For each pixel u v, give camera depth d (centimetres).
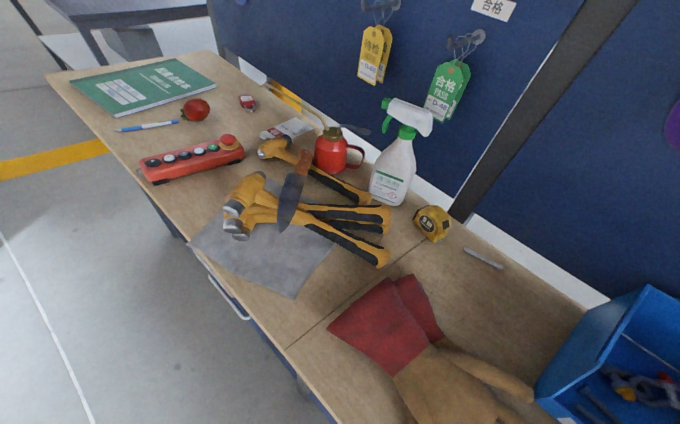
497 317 55.8
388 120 56.6
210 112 87.0
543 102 48.1
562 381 43.2
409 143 58.3
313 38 74.6
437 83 53.1
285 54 85.4
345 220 62.5
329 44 71.9
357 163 79.5
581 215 52.5
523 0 43.3
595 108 43.8
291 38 80.2
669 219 45.1
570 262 58.5
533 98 48.7
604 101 42.8
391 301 50.5
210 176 71.0
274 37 84.9
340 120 83.6
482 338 53.0
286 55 85.3
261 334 110.0
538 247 61.5
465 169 63.6
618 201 47.8
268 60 92.6
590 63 41.8
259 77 223.3
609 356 53.2
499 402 43.1
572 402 47.9
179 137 78.7
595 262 55.3
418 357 45.7
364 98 73.0
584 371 41.1
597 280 56.9
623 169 45.3
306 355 48.2
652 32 37.3
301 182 62.8
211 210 64.7
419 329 48.8
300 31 76.5
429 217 62.3
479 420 41.4
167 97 86.9
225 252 58.4
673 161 41.5
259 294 53.9
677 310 48.1
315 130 86.9
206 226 61.8
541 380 48.2
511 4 44.3
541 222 58.1
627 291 54.4
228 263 56.9
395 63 62.0
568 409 47.3
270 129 84.8
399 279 55.6
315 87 83.7
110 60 213.9
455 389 43.1
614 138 44.1
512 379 45.1
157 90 88.5
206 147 72.0
